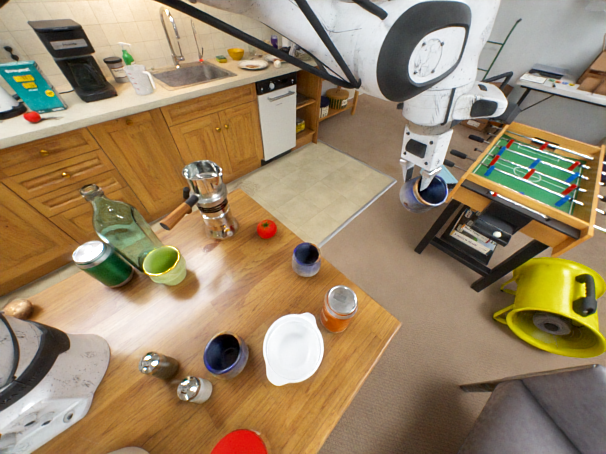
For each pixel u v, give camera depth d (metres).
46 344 0.342
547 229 1.088
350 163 2.555
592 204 1.070
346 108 3.196
